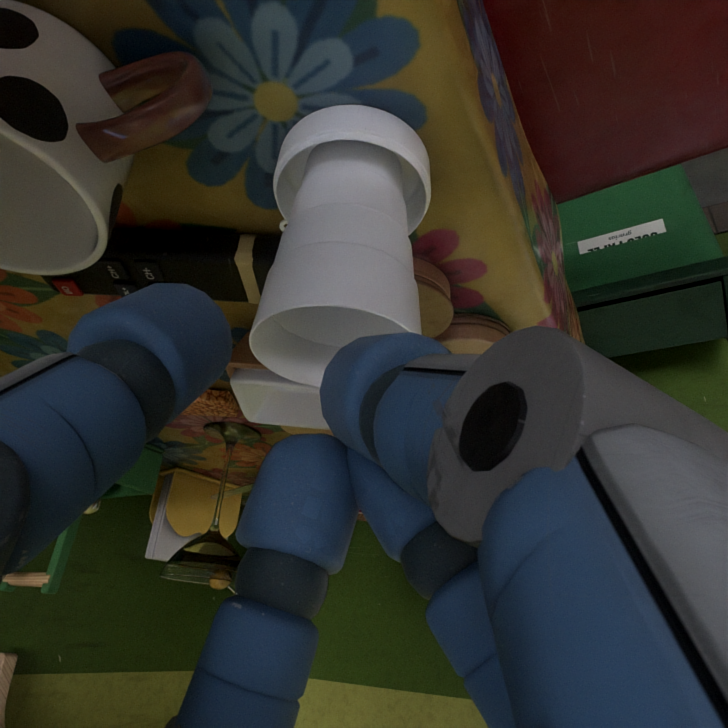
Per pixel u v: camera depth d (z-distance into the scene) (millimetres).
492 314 360
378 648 1117
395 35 198
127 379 79
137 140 189
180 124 190
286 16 194
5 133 165
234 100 227
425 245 303
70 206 248
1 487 53
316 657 1173
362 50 204
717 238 1179
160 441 673
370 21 194
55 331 428
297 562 99
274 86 220
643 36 466
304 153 248
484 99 242
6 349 465
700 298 884
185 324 93
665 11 447
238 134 243
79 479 65
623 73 498
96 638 935
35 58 183
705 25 454
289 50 206
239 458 715
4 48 178
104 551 980
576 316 568
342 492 108
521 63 496
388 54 204
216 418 582
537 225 351
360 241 195
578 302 951
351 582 1217
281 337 231
